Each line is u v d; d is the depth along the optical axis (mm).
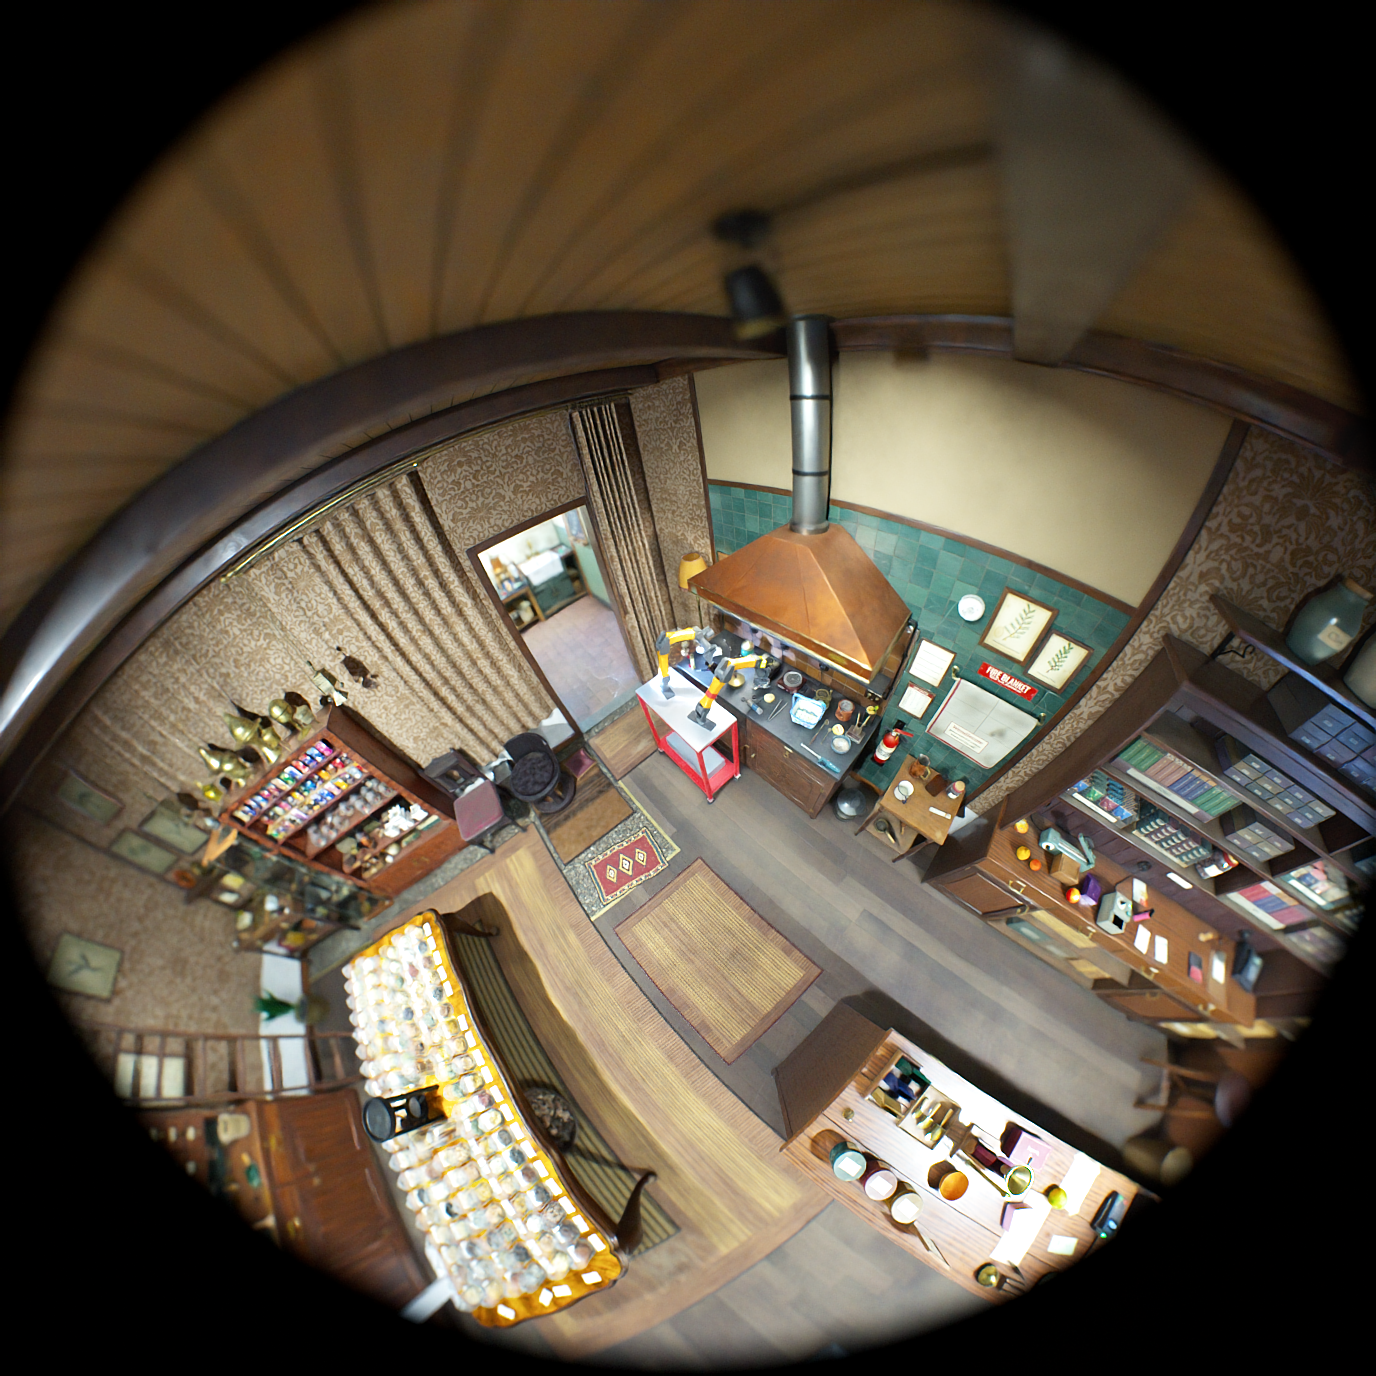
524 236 209
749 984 1413
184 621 582
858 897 1705
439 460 1398
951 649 1257
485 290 307
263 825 1010
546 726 2835
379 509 1247
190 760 665
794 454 1181
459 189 99
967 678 1244
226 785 873
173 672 555
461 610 1870
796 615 1358
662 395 1734
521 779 2360
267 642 1009
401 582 1518
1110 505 486
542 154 93
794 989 1338
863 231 244
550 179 127
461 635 1942
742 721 2199
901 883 1689
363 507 1178
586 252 290
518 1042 1117
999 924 1170
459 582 1767
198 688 697
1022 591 873
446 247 171
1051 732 950
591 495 2150
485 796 2256
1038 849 961
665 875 2074
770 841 2160
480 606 1961
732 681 2162
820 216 224
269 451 267
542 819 2504
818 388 944
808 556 1272
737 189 180
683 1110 817
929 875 1590
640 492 2445
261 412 224
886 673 1638
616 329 612
